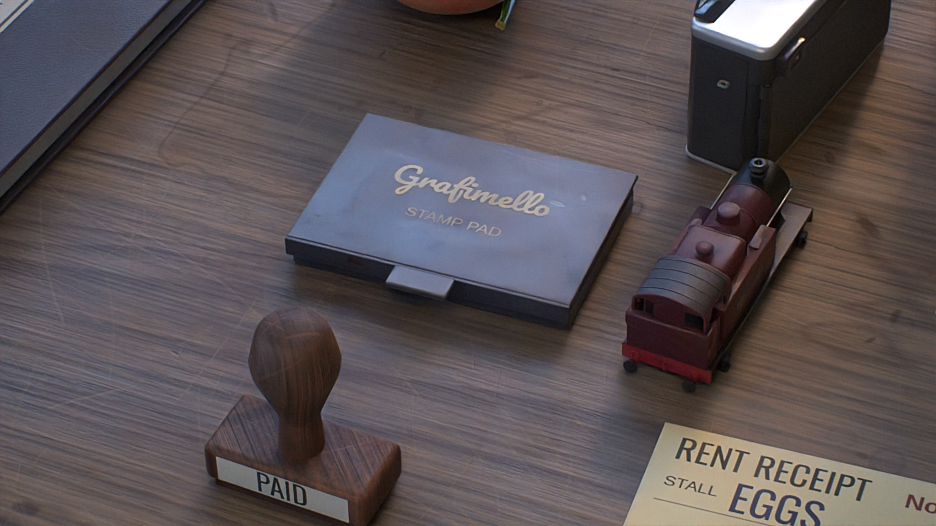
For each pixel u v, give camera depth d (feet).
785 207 3.405
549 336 3.284
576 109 3.604
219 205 3.470
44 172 3.522
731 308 3.211
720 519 3.054
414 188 3.414
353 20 3.754
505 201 3.393
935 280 3.348
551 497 3.088
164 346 3.279
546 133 3.568
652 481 3.098
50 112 3.485
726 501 3.074
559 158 3.453
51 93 3.514
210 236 3.426
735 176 3.355
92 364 3.258
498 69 3.669
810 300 3.325
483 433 3.165
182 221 3.448
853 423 3.169
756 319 3.301
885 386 3.213
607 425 3.172
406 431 3.168
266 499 3.085
